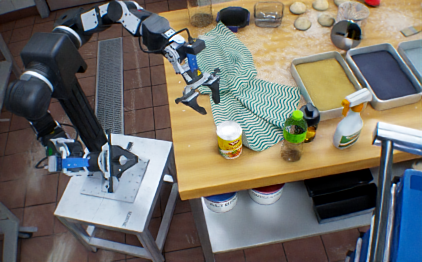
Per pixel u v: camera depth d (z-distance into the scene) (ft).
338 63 4.465
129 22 3.479
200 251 6.302
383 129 2.847
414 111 4.049
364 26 4.611
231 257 6.199
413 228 2.834
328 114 3.998
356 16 4.845
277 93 4.363
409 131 2.800
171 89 4.553
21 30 10.575
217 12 5.399
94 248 6.301
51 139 3.729
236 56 4.707
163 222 6.185
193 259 6.231
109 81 8.957
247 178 3.727
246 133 4.004
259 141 3.977
